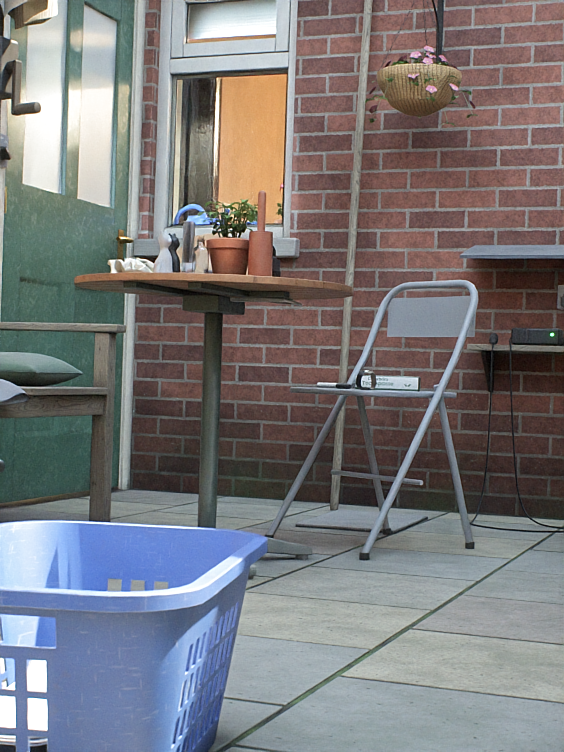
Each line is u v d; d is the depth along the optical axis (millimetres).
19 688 1334
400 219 4911
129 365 5276
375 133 4949
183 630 1376
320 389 3681
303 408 5041
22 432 4580
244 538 1808
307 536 3961
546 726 1872
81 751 1335
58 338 4783
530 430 4729
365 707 1944
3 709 1463
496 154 4784
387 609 2769
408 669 2208
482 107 4804
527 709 1965
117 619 1312
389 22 4934
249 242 3124
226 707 1917
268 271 3114
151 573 1848
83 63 4912
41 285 4670
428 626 2593
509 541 4009
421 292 4879
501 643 2453
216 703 1680
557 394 4696
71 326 3985
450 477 4833
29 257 4573
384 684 2093
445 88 4519
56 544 1867
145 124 5295
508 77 4771
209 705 1628
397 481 3572
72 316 4866
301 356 5046
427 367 4868
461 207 4828
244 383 5130
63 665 1323
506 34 4775
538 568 3452
